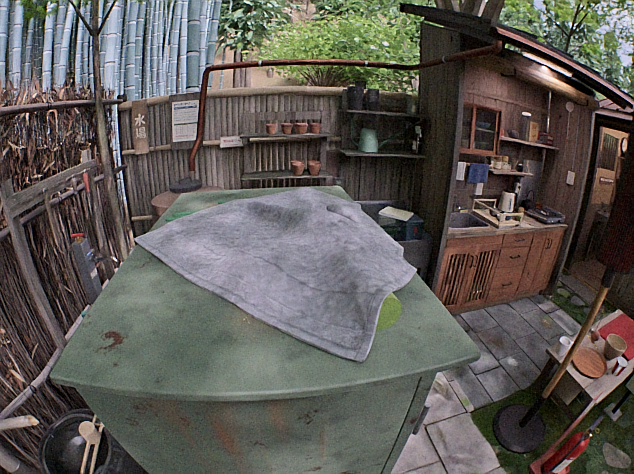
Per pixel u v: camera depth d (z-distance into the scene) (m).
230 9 10.516
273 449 0.285
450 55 1.484
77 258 1.104
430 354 0.252
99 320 0.260
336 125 2.219
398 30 10.092
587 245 3.269
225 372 0.227
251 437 0.267
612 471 0.786
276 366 0.239
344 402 0.264
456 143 1.719
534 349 1.972
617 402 1.226
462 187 2.523
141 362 0.220
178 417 0.238
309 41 9.311
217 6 2.709
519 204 2.709
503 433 1.293
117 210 1.570
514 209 2.680
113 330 0.251
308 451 0.298
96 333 0.241
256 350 0.255
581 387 1.108
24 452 0.628
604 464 0.855
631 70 2.815
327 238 0.392
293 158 2.252
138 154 1.981
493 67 1.460
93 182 1.327
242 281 0.329
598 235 3.270
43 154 1.046
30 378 0.833
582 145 2.031
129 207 2.123
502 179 2.577
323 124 2.075
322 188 0.775
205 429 0.251
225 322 0.288
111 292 0.312
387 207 2.249
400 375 0.233
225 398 0.207
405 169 2.401
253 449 0.279
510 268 2.349
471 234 2.087
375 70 8.301
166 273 0.366
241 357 0.245
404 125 2.268
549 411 1.384
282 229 0.478
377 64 1.945
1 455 0.395
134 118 1.833
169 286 0.339
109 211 1.813
